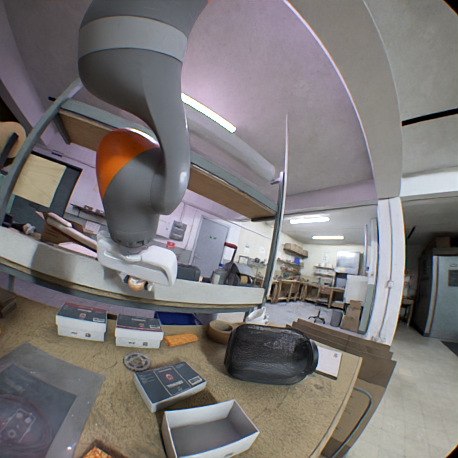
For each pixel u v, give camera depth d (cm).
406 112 54.7
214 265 390.7
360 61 34.8
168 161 16.6
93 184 234.7
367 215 251.7
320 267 573.0
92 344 24.1
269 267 92.9
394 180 103.7
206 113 143.0
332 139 130.6
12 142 21.6
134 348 30.2
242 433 11.7
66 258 35.7
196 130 74.9
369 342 55.1
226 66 87.8
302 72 75.7
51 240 62.9
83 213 224.3
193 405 17.8
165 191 18.7
